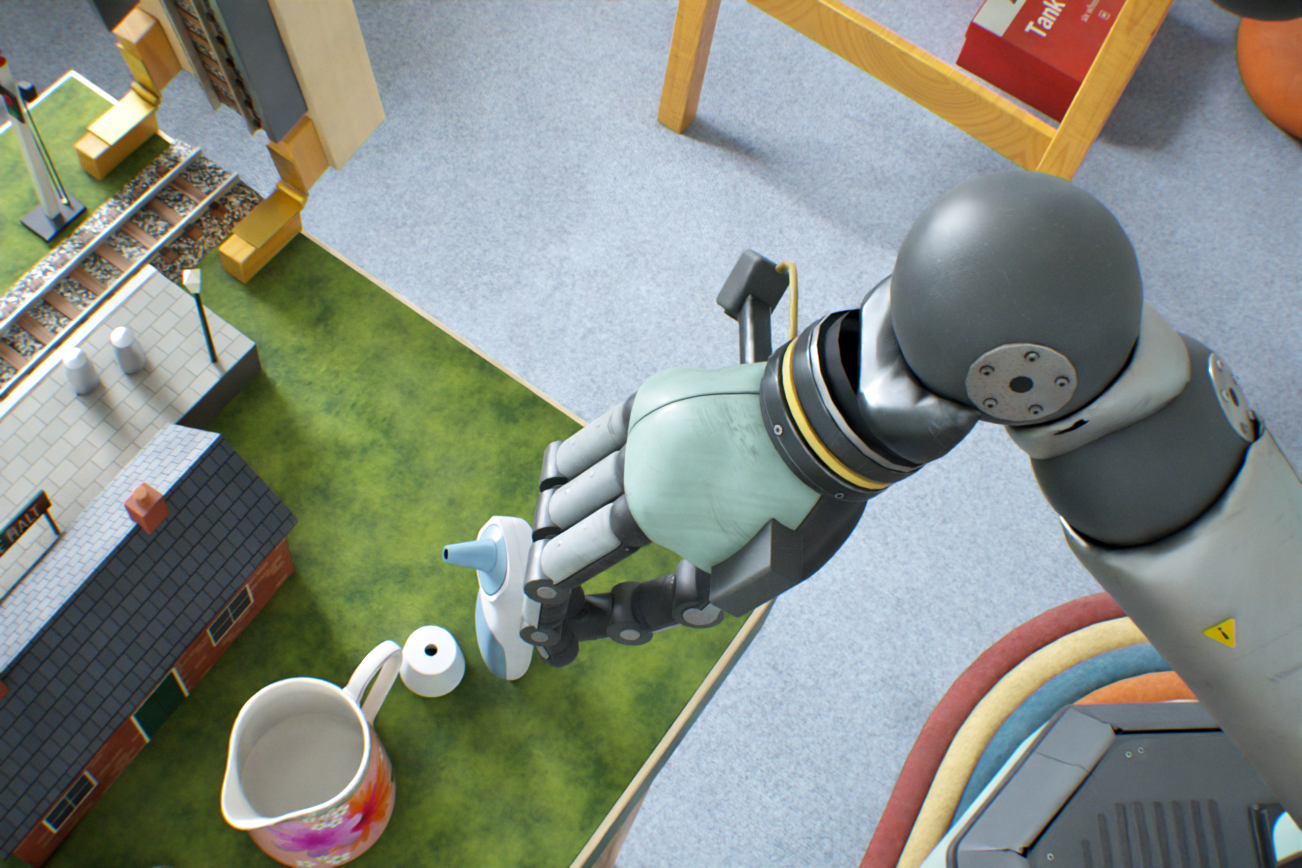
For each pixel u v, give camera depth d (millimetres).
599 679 817
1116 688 1782
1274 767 473
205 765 762
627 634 584
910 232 427
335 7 798
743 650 928
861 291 2027
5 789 661
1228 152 2266
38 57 2040
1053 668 1784
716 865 1619
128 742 738
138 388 830
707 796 1656
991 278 396
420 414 882
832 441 450
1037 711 1753
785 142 2140
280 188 913
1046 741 1525
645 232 2026
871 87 2218
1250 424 455
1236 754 1481
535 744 794
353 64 854
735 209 2067
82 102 962
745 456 470
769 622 1770
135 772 755
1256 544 439
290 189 911
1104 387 420
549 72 2145
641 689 817
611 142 2096
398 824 762
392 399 884
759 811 1656
